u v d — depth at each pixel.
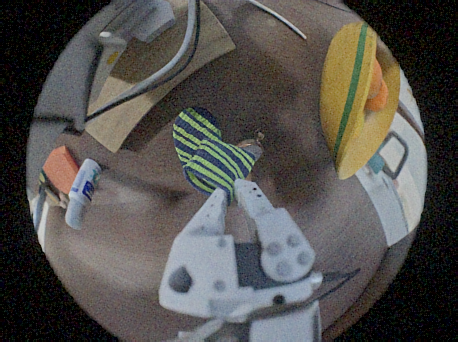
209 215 0.075
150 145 0.139
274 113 0.147
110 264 0.112
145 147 0.139
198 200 0.227
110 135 0.094
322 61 0.089
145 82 0.053
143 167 0.161
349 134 0.057
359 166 0.138
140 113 0.093
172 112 0.118
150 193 0.210
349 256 0.117
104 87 0.058
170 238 0.175
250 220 0.071
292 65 0.098
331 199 0.216
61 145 0.065
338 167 0.090
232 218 0.204
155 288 0.110
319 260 0.135
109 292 0.065
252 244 0.051
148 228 0.182
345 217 0.179
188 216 0.205
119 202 0.209
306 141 0.202
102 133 0.088
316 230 0.175
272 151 0.201
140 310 0.067
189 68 0.078
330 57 0.051
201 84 0.104
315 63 0.093
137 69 0.062
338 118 0.068
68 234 0.098
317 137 0.200
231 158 0.133
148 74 0.070
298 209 0.209
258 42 0.077
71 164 0.090
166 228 0.186
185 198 0.229
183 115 0.120
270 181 0.256
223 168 0.116
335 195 0.221
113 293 0.069
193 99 0.114
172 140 0.144
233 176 0.119
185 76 0.082
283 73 0.106
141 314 0.061
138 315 0.056
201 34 0.057
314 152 0.235
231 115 0.138
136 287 0.100
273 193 0.236
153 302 0.089
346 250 0.129
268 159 0.214
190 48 0.065
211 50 0.070
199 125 0.132
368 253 0.096
